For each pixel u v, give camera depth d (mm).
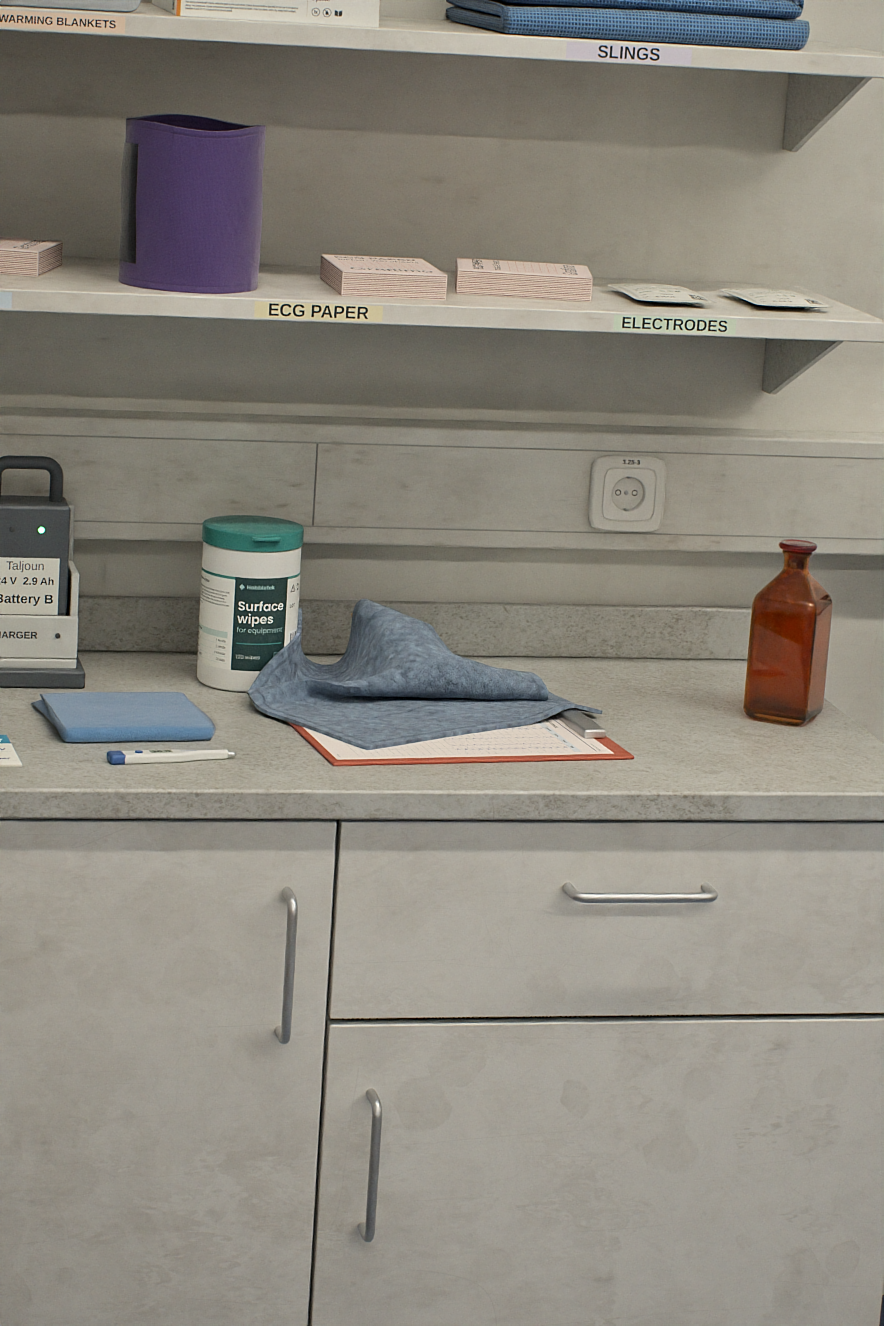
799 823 3237
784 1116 3310
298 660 3496
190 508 3544
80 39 3463
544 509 3628
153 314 3246
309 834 3133
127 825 3093
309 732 3303
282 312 3272
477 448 3595
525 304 3355
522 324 3327
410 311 3299
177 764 3169
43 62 3460
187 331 3560
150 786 3086
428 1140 3234
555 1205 3280
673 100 3612
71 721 3243
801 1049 3296
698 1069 3277
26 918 3094
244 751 3232
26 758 3155
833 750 3386
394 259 3445
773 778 3261
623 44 3280
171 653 3619
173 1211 3195
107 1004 3131
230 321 3567
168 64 3488
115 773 3123
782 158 3654
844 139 3664
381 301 3302
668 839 3212
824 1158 3330
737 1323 3354
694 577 3749
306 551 3646
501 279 3400
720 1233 3326
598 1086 3259
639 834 3204
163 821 3100
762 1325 3361
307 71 3521
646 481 3632
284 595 3453
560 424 3660
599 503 3627
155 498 3533
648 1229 3308
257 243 3311
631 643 3733
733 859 3231
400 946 3180
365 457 3571
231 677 3458
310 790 3112
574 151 3603
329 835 3137
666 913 3230
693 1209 3313
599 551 3718
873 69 3340
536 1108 3250
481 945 3197
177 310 3250
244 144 3256
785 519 3690
